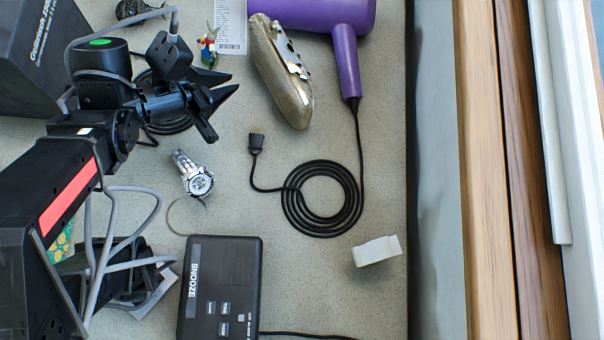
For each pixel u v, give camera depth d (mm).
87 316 348
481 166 460
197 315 598
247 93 768
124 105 532
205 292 607
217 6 814
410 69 860
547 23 493
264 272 682
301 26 773
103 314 645
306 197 722
